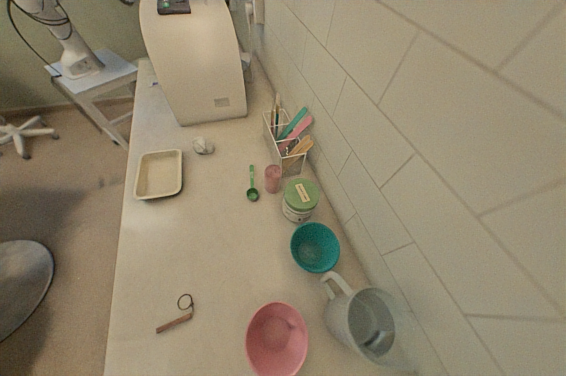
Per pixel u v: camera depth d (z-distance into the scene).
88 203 1.438
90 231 1.332
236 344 0.368
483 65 0.172
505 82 0.162
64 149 1.686
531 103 0.151
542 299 0.171
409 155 0.265
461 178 0.210
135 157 0.585
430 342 0.307
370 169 0.348
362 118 0.337
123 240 0.455
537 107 0.148
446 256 0.248
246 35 1.113
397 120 0.270
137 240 0.457
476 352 0.239
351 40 0.319
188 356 0.354
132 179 0.544
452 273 0.245
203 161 0.595
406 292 0.333
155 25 0.510
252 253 0.459
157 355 0.352
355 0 0.292
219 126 0.682
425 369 0.333
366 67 0.301
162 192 0.526
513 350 0.201
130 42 1.668
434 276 0.272
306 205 0.429
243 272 0.436
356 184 0.400
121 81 1.200
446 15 0.189
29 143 1.695
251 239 0.477
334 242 0.435
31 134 1.644
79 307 1.104
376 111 0.303
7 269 1.138
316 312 0.404
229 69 0.581
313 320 0.397
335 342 0.380
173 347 0.360
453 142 0.209
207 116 0.667
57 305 1.102
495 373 0.224
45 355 0.989
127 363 0.344
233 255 0.454
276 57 0.686
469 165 0.200
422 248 0.280
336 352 0.372
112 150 1.716
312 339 0.380
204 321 0.384
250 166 0.569
